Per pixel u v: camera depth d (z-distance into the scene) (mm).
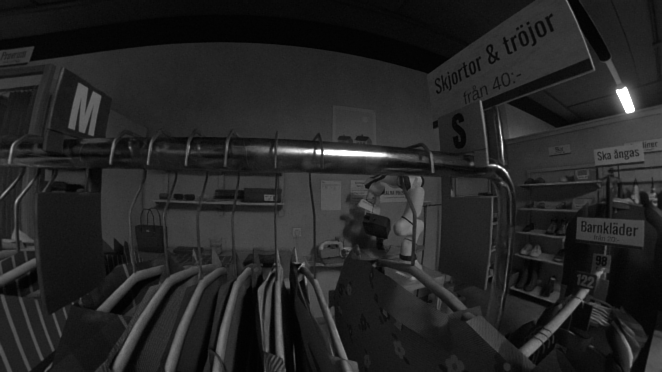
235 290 129
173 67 1769
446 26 2113
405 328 149
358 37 2371
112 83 1547
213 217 1830
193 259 244
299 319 138
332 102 2218
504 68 204
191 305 104
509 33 186
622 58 1496
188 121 1808
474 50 246
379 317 194
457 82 288
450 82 303
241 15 1993
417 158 172
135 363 71
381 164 164
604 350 265
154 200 1460
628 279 398
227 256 1655
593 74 2068
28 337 59
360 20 2199
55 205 84
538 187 2091
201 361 113
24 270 72
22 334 56
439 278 1281
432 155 163
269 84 2049
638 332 247
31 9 789
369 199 1797
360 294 256
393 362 159
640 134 925
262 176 1983
